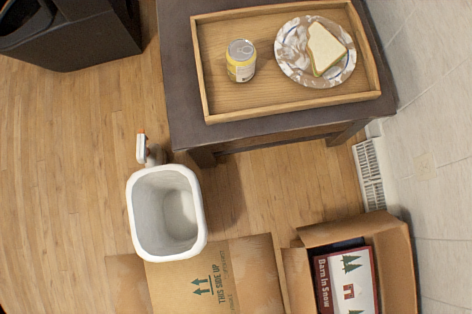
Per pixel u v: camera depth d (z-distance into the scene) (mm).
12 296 1158
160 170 970
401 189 1121
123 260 1203
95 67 1344
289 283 1025
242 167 1278
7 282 1170
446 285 847
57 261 1202
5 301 1146
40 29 925
